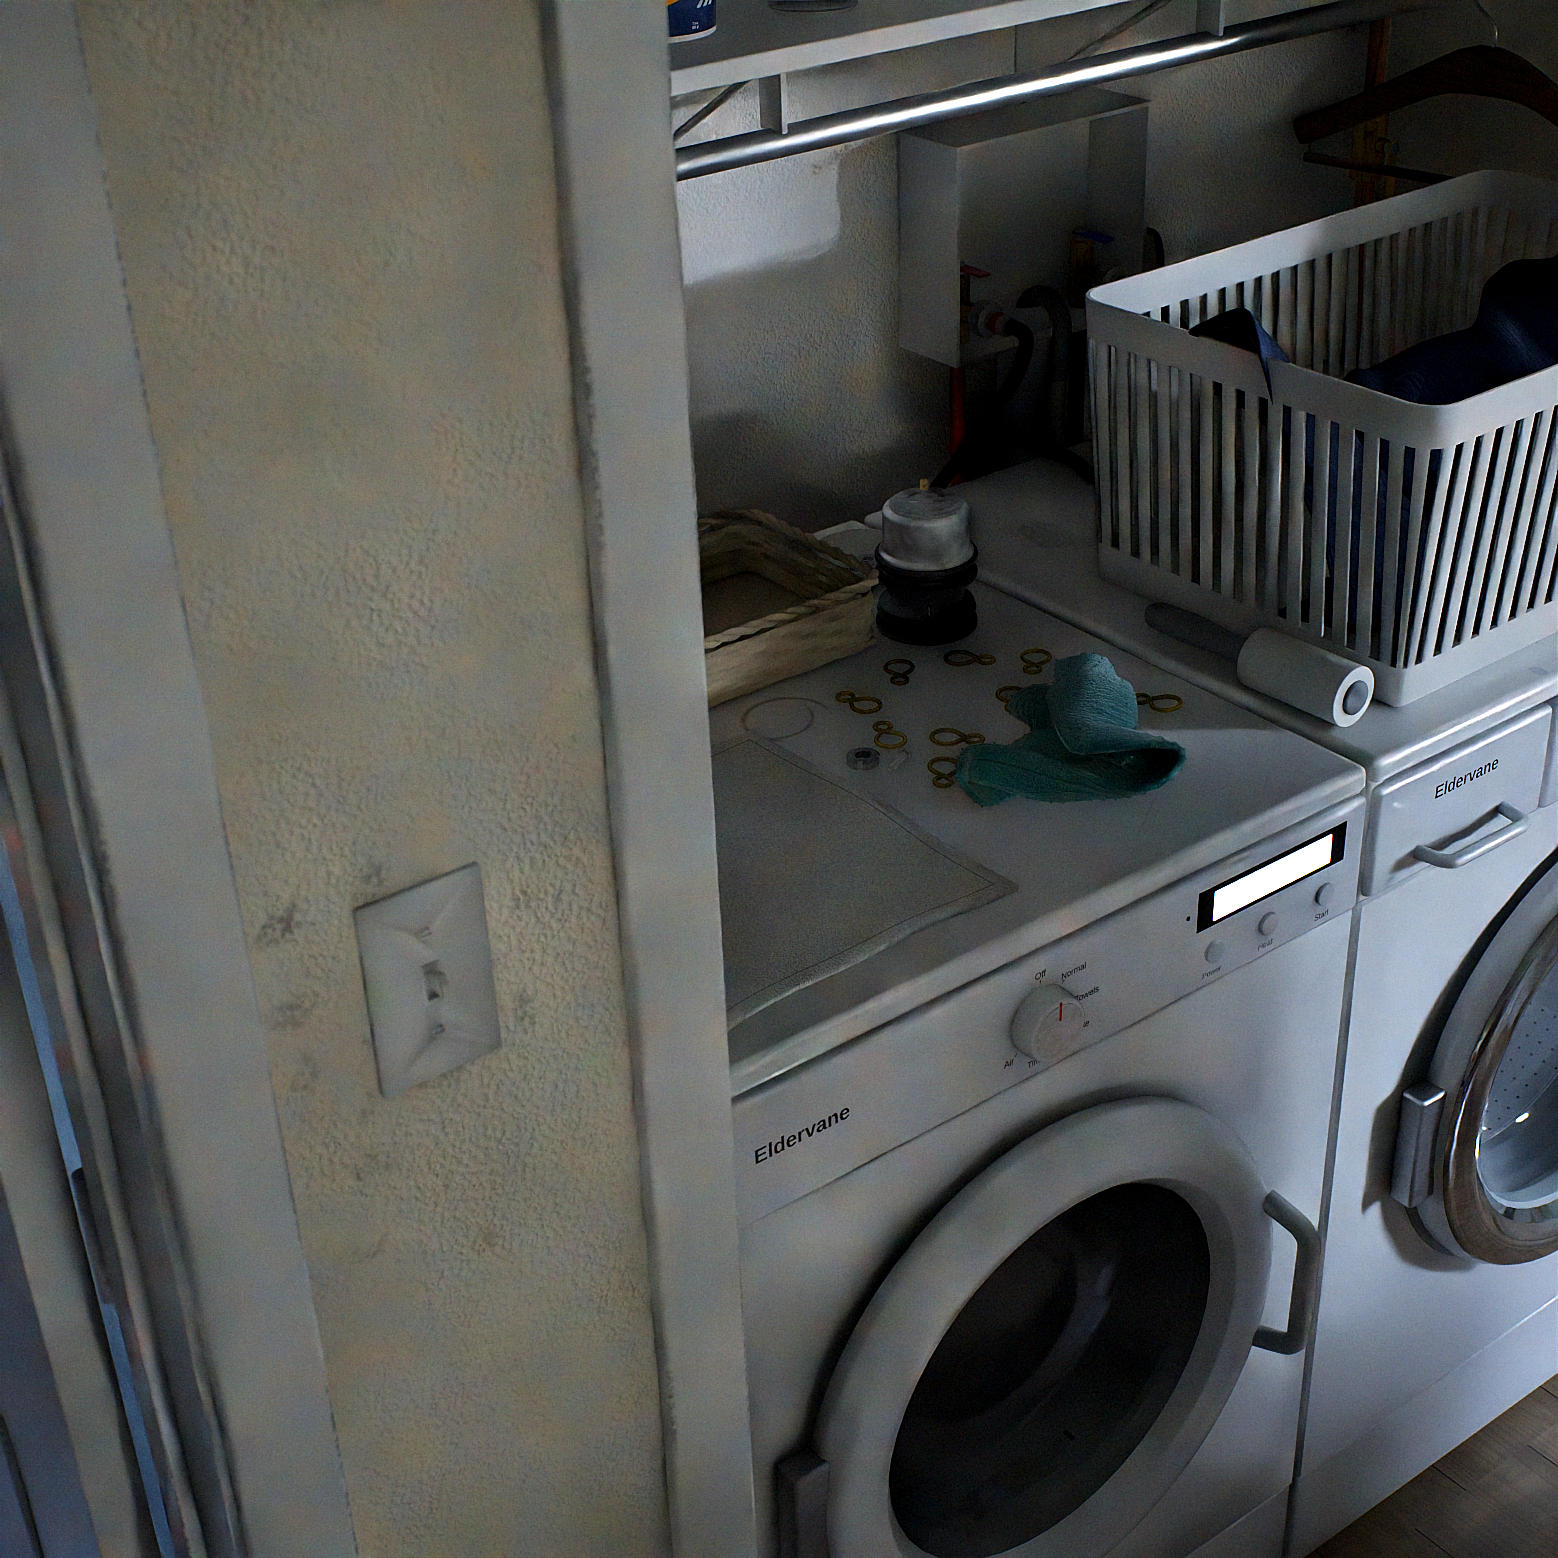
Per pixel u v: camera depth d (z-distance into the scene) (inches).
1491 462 83.15
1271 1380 81.93
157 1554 54.57
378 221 39.19
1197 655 77.35
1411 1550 90.50
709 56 68.53
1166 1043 69.67
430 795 44.56
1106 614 80.31
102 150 35.83
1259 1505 85.34
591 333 41.97
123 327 36.48
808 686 76.32
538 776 46.03
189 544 39.35
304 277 38.75
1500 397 68.87
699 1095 51.62
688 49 69.45
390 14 37.88
